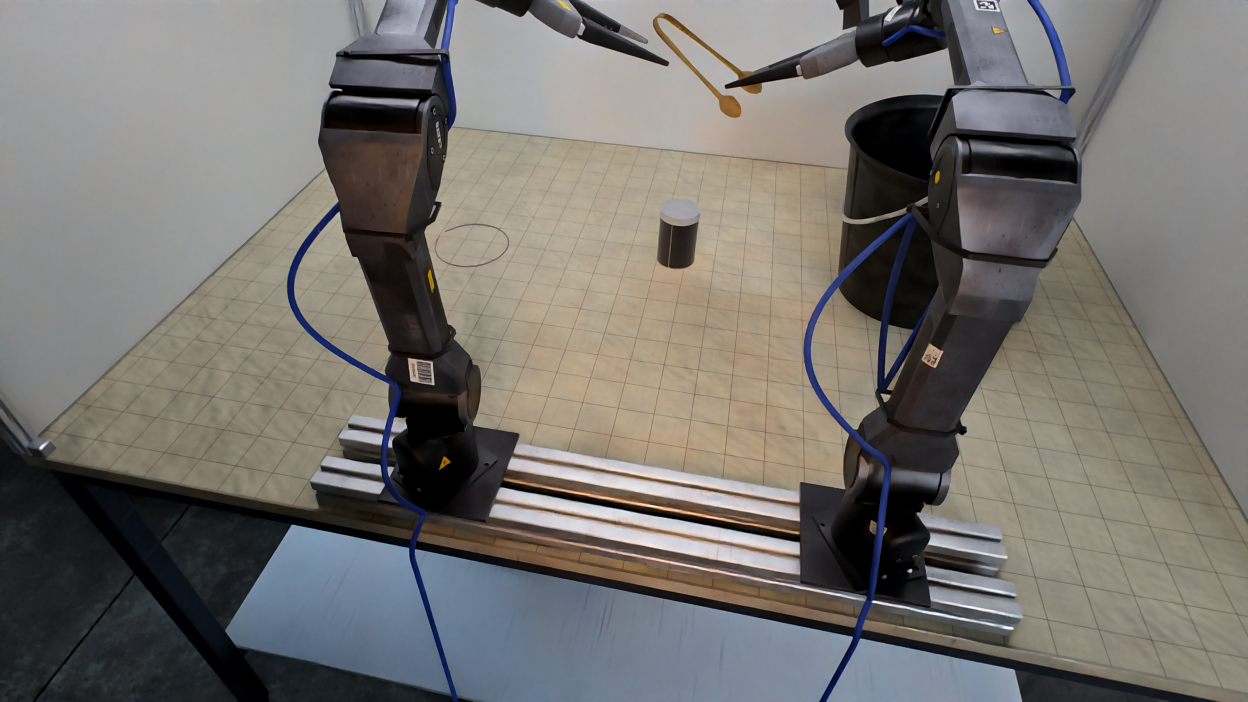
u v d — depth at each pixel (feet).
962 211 1.589
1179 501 2.781
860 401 3.166
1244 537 2.661
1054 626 2.384
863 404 3.152
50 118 2.798
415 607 4.469
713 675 4.177
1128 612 2.427
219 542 5.653
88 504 3.122
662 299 3.707
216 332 3.455
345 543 4.808
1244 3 3.166
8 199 2.682
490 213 4.331
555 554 2.559
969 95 1.683
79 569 5.460
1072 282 3.876
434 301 2.041
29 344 2.849
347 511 2.685
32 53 2.692
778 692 4.109
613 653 4.266
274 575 4.622
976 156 1.590
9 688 4.792
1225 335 2.974
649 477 2.673
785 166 4.853
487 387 3.197
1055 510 2.739
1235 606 2.451
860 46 2.480
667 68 4.643
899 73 4.372
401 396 2.317
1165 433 3.049
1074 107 4.296
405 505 2.353
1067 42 4.079
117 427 2.986
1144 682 2.294
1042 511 2.734
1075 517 2.716
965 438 3.010
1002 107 1.656
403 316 2.008
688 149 4.985
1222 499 2.792
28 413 2.889
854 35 2.519
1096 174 4.201
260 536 5.699
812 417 3.088
